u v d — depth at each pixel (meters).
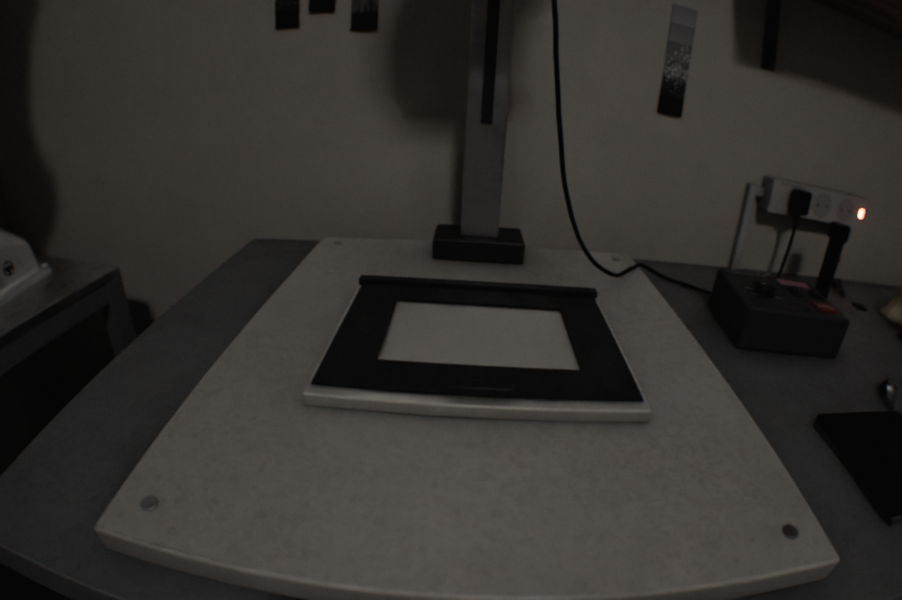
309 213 0.726
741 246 0.714
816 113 0.618
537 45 0.609
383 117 0.660
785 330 0.468
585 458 0.305
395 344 0.404
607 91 0.633
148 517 0.226
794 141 0.642
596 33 0.596
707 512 0.257
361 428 0.322
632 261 0.664
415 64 0.625
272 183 0.705
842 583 0.212
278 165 0.692
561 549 0.238
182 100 0.642
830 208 0.652
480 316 0.459
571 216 0.498
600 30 0.594
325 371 0.356
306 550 0.227
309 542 0.232
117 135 0.663
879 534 0.241
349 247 0.653
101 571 0.204
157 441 0.284
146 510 0.230
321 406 0.339
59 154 0.672
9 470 0.249
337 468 0.285
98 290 0.588
